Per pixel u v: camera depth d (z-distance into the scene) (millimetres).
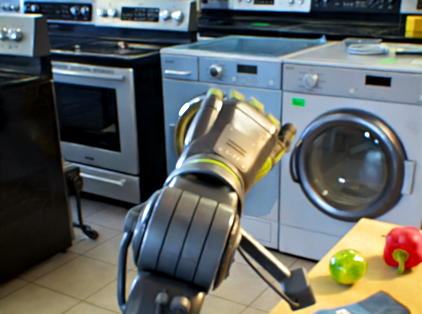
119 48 3582
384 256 1076
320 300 984
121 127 3404
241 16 5313
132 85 3276
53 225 2941
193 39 3670
